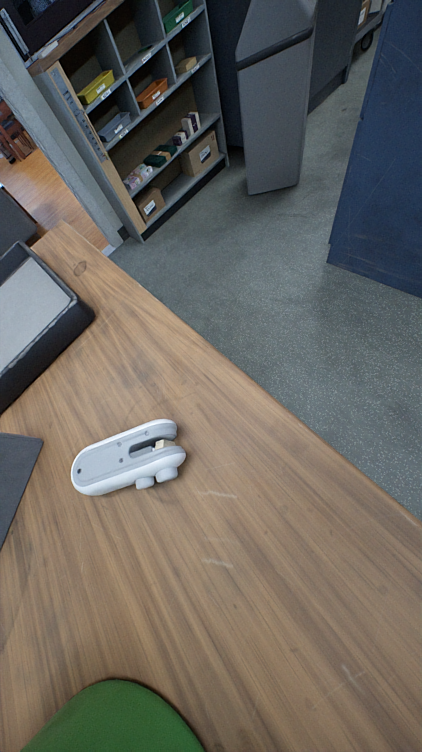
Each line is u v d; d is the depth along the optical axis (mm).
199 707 114
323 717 100
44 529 186
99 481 150
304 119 1241
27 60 1196
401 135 664
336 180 1402
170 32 1240
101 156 1370
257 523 137
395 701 95
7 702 145
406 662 98
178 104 1648
